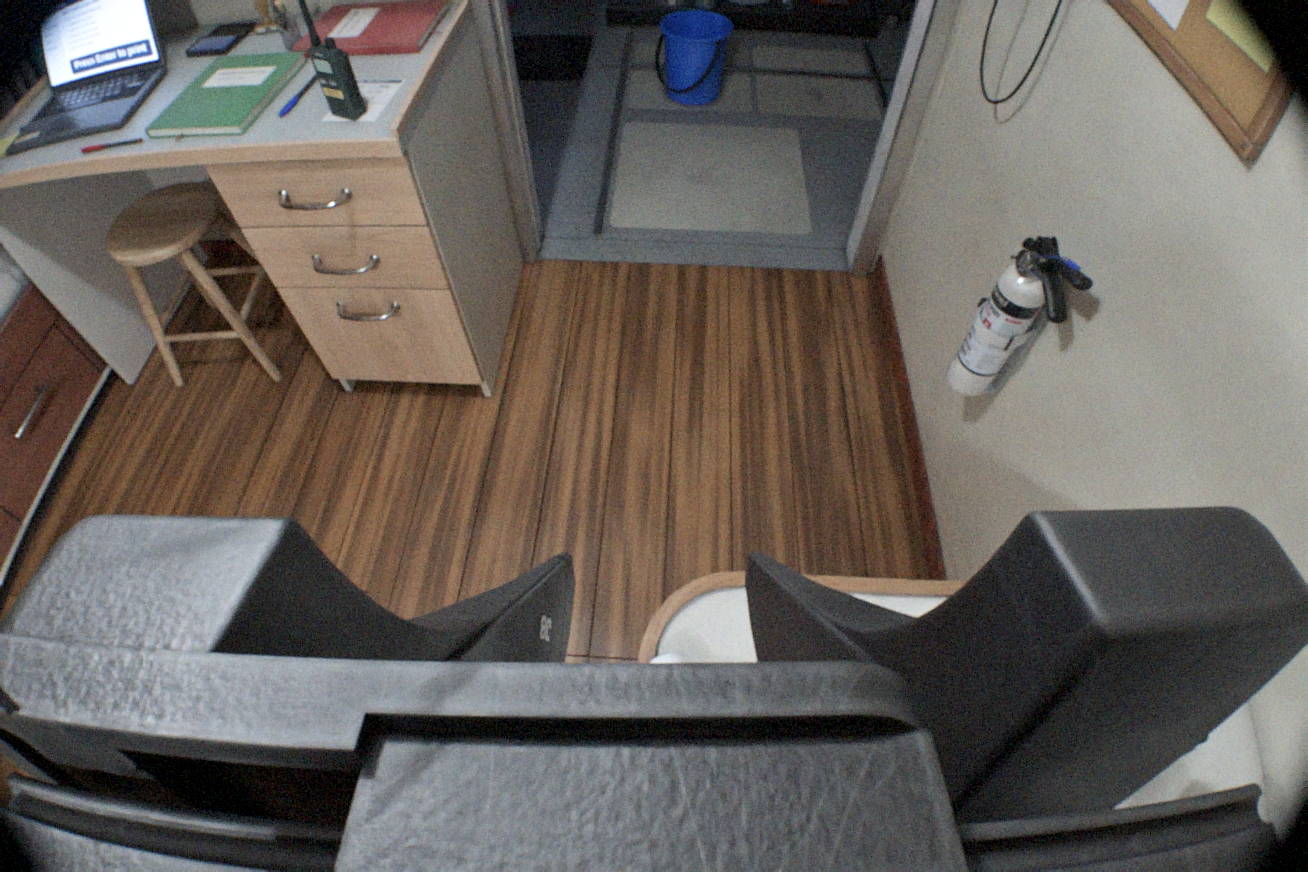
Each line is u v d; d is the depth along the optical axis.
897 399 1.681
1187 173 0.679
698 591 0.626
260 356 1.651
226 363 1.758
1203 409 0.663
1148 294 0.759
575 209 2.099
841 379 1.723
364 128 1.063
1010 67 1.105
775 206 2.104
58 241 1.416
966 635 0.052
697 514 1.503
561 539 1.470
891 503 1.518
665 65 2.388
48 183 1.355
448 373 1.581
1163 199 0.725
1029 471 1.042
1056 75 0.954
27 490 1.411
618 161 2.242
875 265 1.910
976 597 0.050
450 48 1.227
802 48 2.717
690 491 1.536
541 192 2.149
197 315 1.863
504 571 1.429
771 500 1.523
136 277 1.448
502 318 1.758
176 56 1.273
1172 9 0.648
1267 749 0.525
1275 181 0.543
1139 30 0.714
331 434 1.626
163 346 1.608
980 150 1.241
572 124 2.373
